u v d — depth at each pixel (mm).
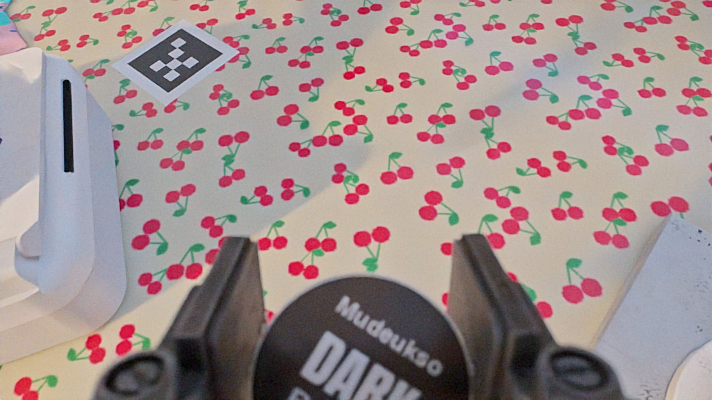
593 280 280
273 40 424
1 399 264
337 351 98
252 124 369
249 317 103
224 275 94
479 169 330
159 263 306
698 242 271
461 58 395
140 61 420
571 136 341
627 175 320
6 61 319
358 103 374
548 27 410
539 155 334
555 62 385
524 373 79
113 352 275
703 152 326
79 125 303
